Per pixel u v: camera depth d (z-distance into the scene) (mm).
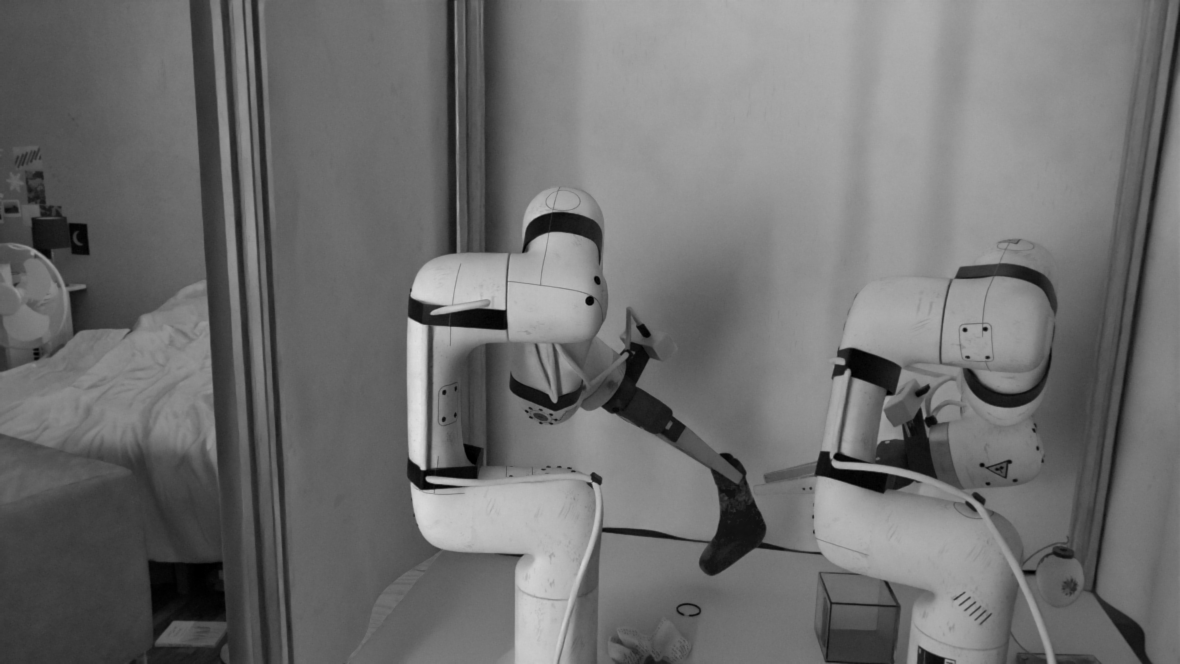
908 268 1228
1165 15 1081
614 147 1280
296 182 865
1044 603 1196
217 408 786
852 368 814
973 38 1168
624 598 1186
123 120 4112
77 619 1863
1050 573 976
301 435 901
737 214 1259
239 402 777
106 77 4086
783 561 1302
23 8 4100
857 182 1224
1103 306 1173
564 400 954
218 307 775
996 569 741
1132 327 1667
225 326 786
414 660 1035
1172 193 1086
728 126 1238
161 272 4232
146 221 4194
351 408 1030
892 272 1236
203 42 729
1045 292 795
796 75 1215
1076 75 1149
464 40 1247
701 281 1291
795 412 1302
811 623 1133
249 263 748
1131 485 1157
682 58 1241
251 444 786
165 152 4102
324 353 944
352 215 1032
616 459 1380
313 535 937
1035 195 1184
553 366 905
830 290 1252
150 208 4176
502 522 809
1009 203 1193
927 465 1016
